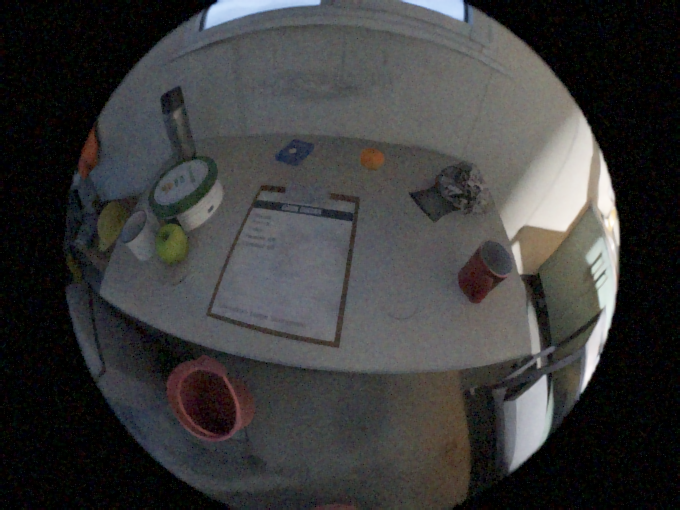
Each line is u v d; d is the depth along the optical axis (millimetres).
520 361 910
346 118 621
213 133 652
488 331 373
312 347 348
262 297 380
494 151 624
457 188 498
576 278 756
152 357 737
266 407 851
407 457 733
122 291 342
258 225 459
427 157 656
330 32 384
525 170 645
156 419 640
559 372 683
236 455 668
